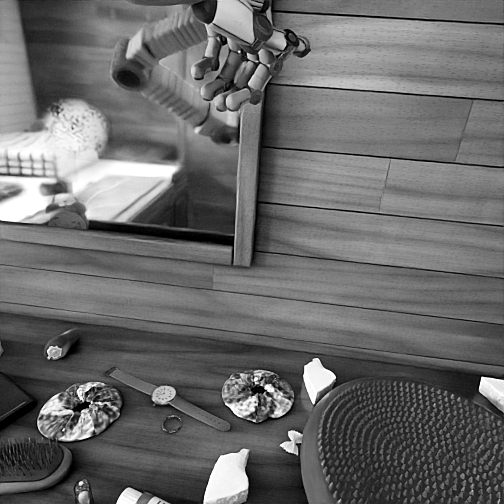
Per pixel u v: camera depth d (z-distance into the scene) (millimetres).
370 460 495
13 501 462
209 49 389
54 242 688
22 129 617
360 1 500
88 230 681
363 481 468
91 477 494
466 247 621
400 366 723
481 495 465
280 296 703
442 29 502
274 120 575
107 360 688
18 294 777
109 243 675
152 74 558
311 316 713
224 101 387
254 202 611
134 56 551
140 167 620
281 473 516
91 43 551
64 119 602
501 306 657
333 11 508
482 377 665
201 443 549
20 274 755
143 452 531
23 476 467
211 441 553
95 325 776
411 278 656
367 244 639
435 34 505
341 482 461
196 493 485
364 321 703
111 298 752
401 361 731
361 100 549
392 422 563
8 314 790
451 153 564
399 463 505
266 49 339
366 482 472
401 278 658
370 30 512
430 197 595
